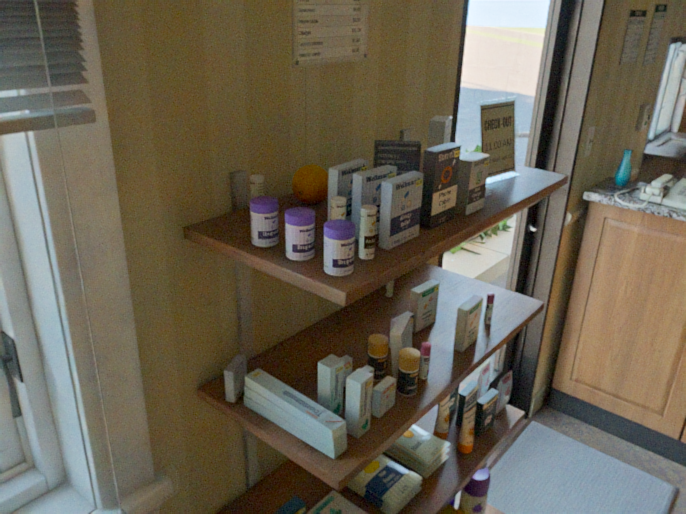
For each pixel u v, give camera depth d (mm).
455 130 1459
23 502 917
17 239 798
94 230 772
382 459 1220
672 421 2404
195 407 1027
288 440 884
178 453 1026
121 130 778
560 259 2416
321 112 1067
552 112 2197
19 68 616
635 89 2571
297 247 770
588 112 2181
